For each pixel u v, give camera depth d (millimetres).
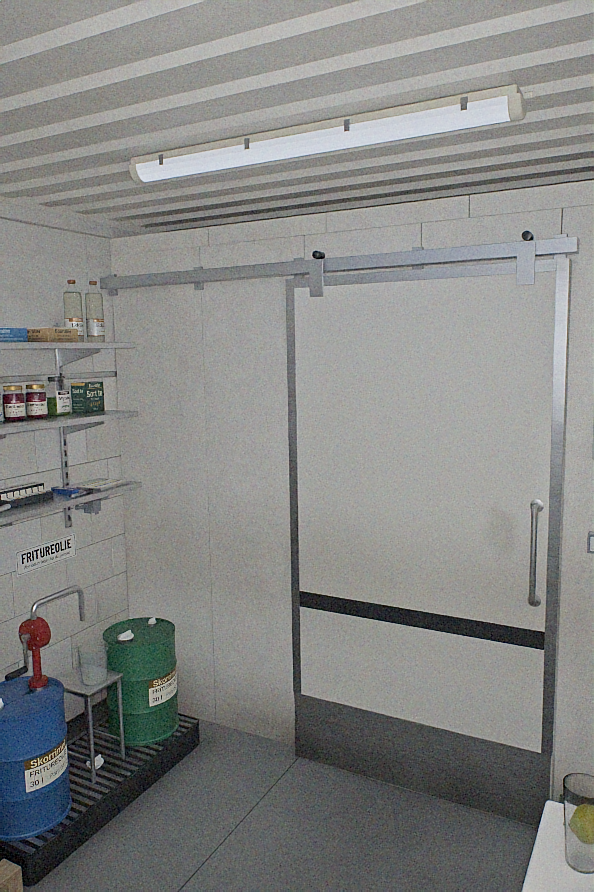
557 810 1430
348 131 1911
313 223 2825
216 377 3146
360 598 2838
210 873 2426
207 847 2553
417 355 2595
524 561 2502
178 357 3234
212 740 3256
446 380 2555
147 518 3449
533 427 2429
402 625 2763
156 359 3297
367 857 2488
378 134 1884
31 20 1381
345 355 2734
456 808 2744
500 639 2574
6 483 2890
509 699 2593
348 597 2863
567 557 2516
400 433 2666
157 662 3002
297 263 2799
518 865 2437
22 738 2402
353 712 2919
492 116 1744
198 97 1776
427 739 2772
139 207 3169
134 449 3432
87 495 2923
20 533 2965
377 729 2874
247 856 2504
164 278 3123
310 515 2900
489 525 2546
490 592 2576
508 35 1436
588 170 2557
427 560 2678
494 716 2629
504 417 2472
